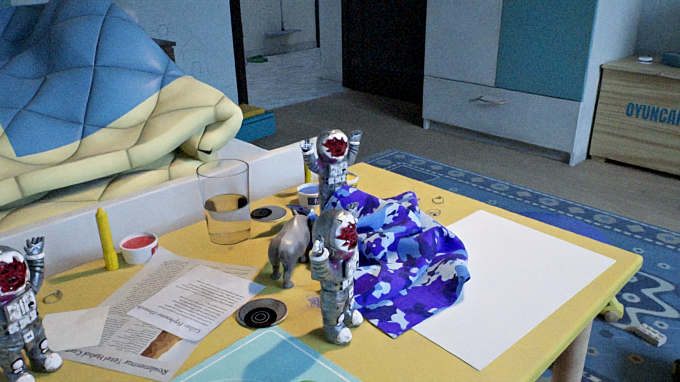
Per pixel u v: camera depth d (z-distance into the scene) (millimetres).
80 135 1010
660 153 2261
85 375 510
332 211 514
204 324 579
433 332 561
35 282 494
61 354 538
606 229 1848
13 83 1070
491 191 2164
